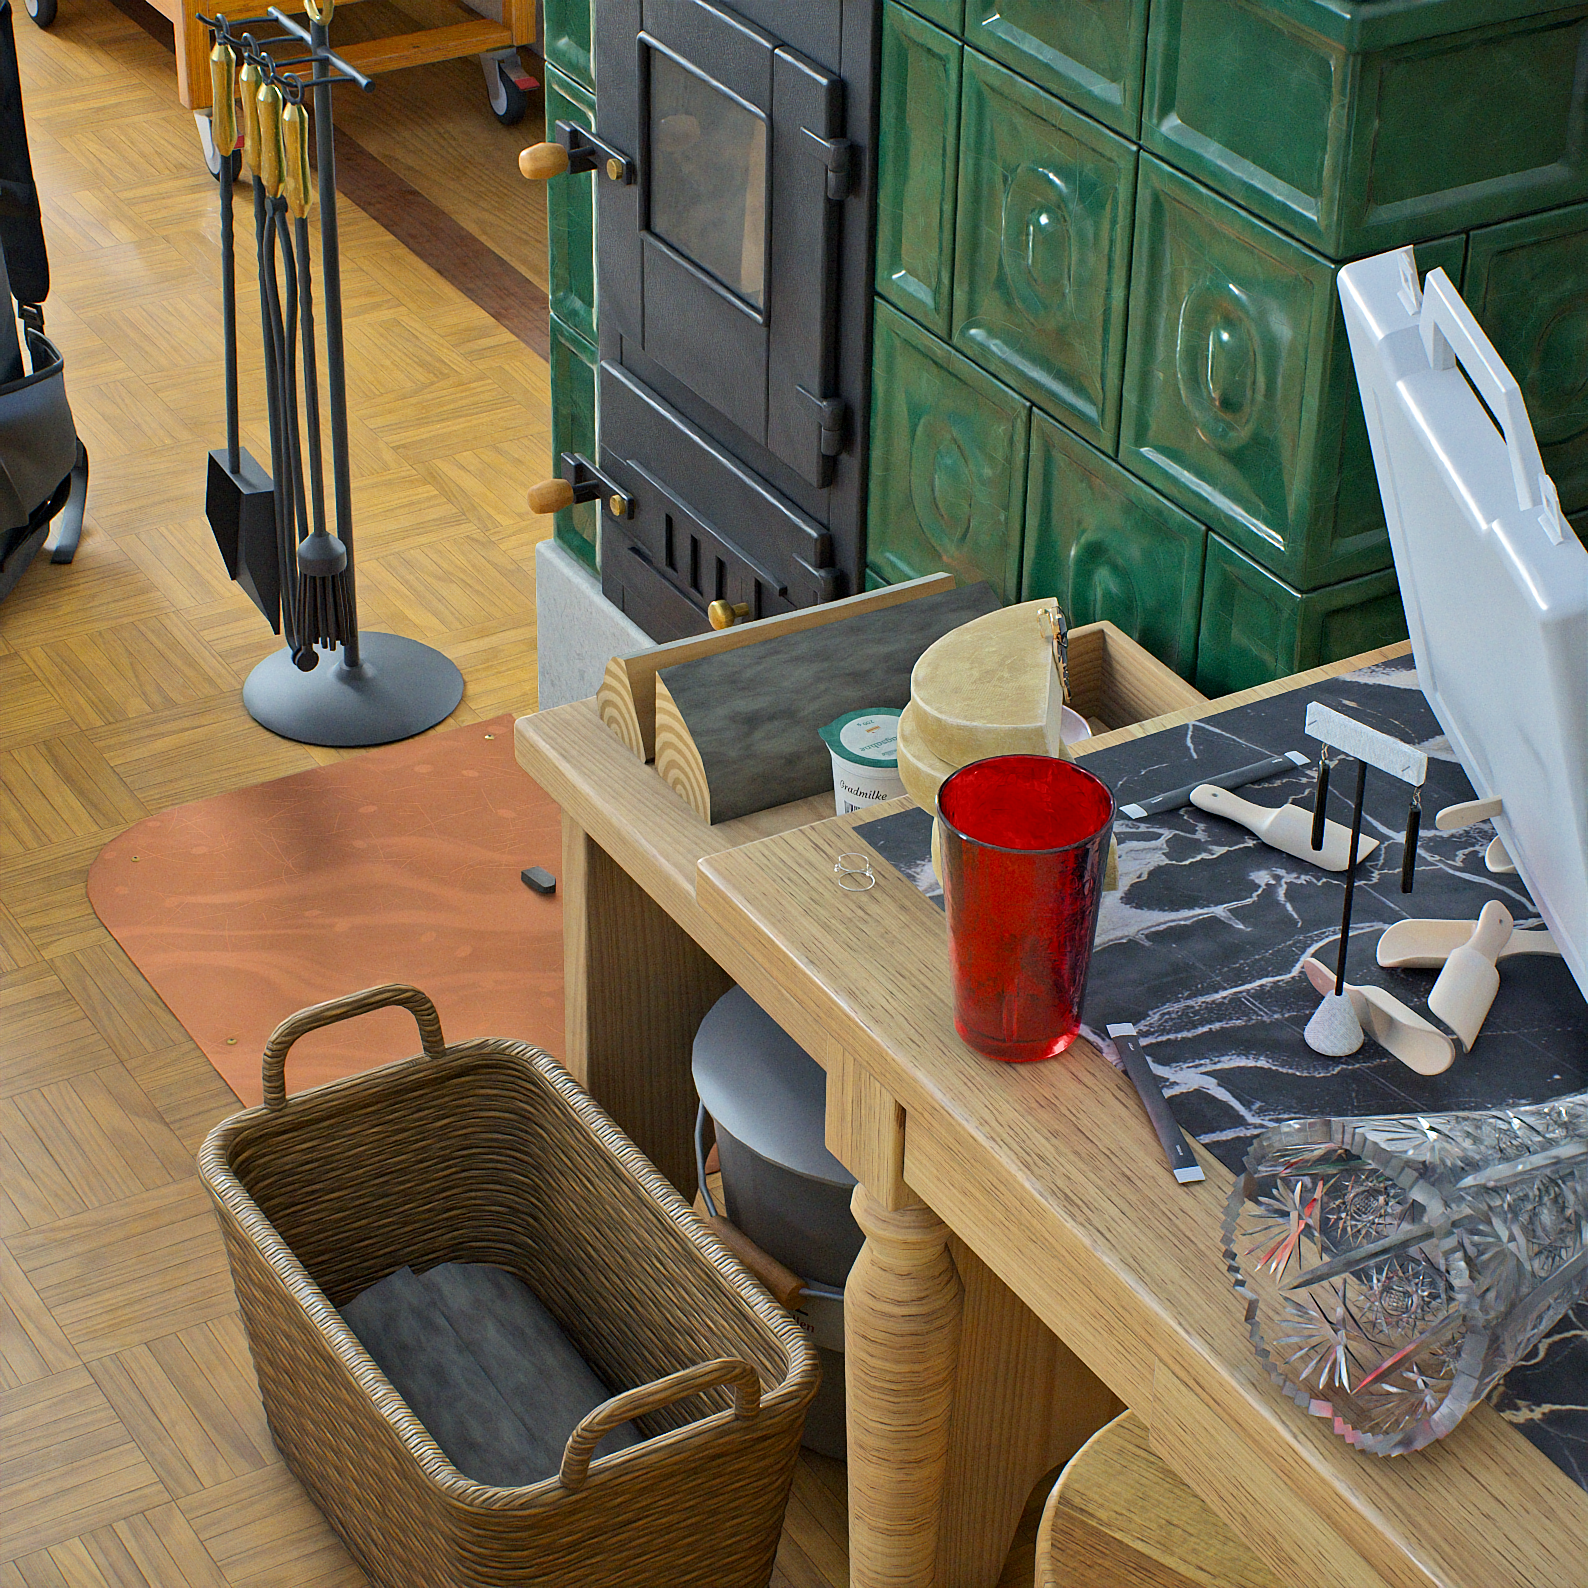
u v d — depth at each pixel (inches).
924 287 104.04
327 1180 101.84
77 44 188.62
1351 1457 59.17
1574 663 61.11
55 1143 113.99
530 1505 87.77
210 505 135.65
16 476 138.91
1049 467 100.73
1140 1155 65.54
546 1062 102.02
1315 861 73.17
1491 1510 58.22
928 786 70.21
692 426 116.80
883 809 74.74
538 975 121.62
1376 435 72.46
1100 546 99.46
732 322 111.99
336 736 133.19
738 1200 99.65
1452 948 70.67
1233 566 94.19
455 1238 104.84
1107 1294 63.48
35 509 143.02
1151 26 91.14
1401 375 68.78
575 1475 87.83
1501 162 88.87
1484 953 69.34
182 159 176.72
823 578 111.02
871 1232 75.29
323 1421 97.03
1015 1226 70.04
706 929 93.10
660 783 97.60
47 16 189.36
